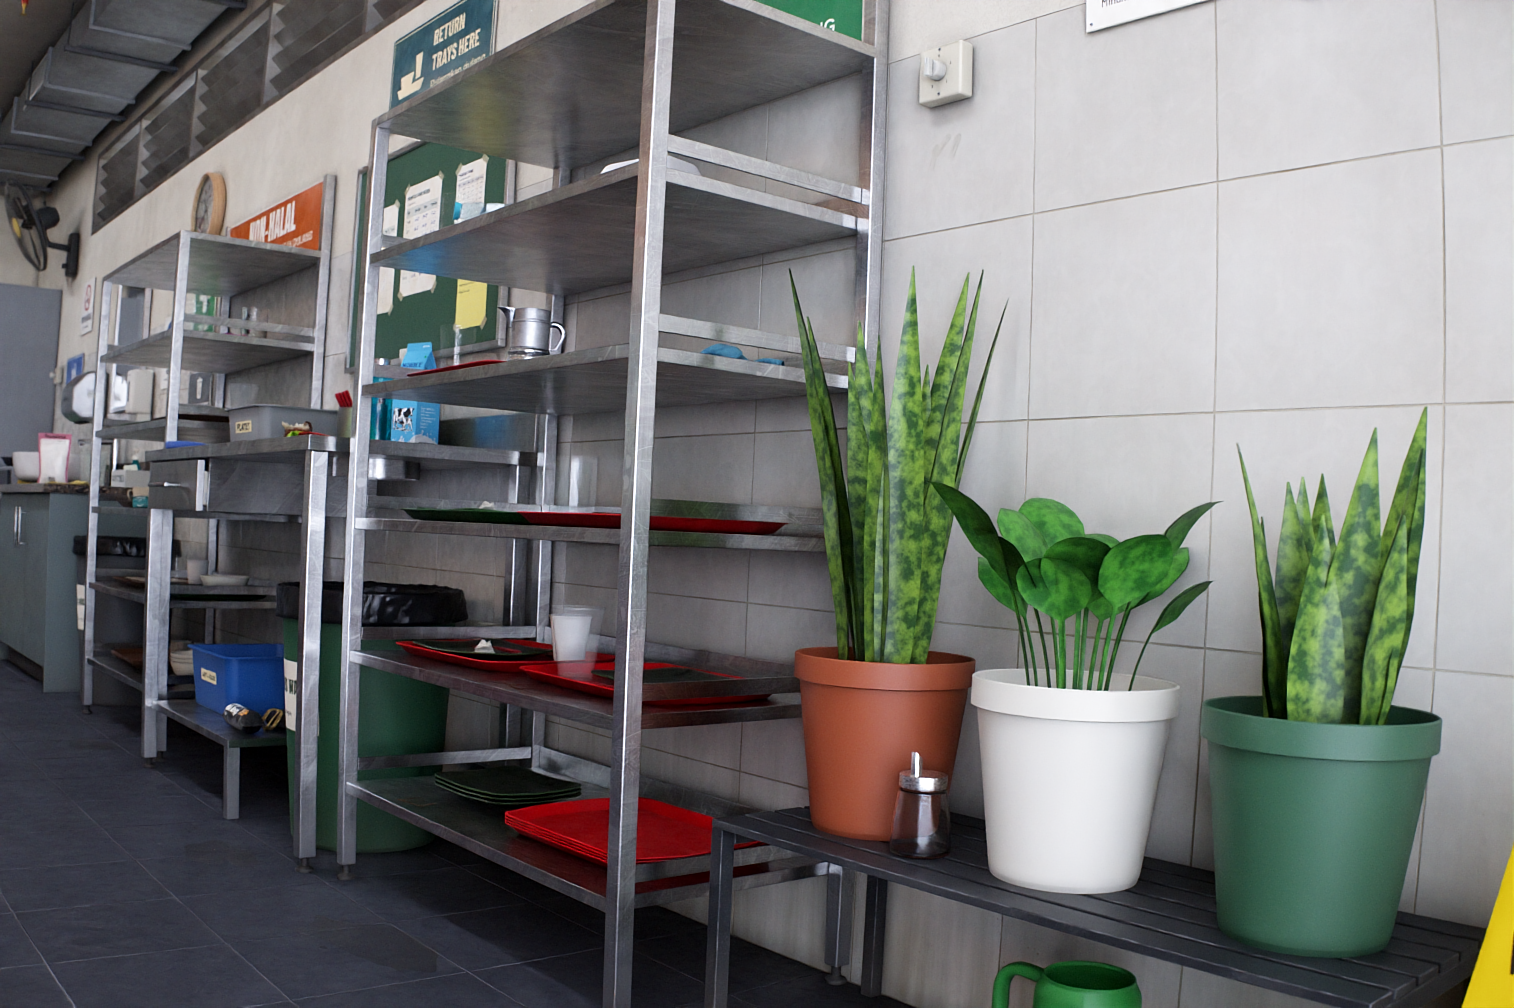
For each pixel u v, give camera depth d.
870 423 1.909
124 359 4.210
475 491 3.095
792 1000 1.984
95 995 1.784
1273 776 1.241
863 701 1.705
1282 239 1.551
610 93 2.300
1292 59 1.540
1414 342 1.419
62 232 7.187
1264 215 1.571
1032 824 1.486
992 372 1.906
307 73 4.136
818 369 1.839
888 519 1.727
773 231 2.130
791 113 2.270
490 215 2.146
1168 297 1.678
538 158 2.736
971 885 1.505
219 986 1.877
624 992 1.795
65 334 6.920
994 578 1.619
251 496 3.188
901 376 1.729
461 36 3.258
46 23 5.256
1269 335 1.564
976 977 1.879
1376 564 1.254
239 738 2.978
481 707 3.037
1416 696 1.403
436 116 2.458
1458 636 1.368
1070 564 1.468
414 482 3.351
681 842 2.094
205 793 3.213
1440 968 1.203
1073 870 1.472
